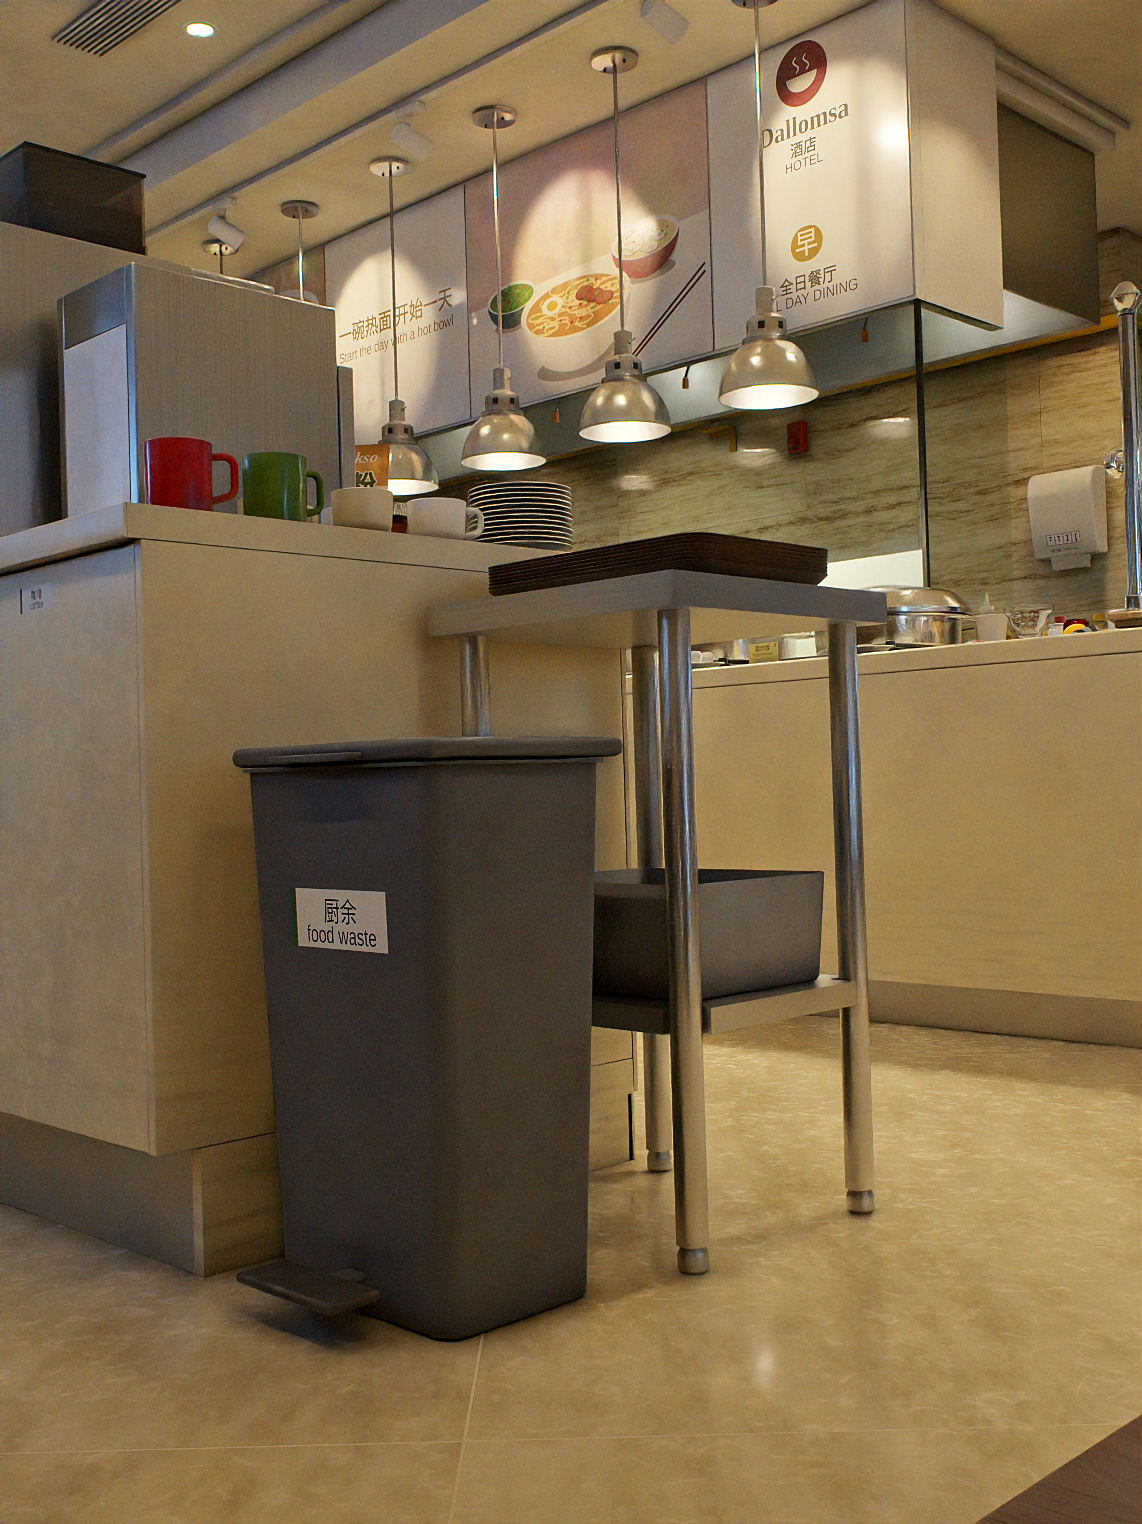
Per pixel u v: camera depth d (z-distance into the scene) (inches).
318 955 68.30
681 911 71.51
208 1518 48.72
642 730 90.64
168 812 72.57
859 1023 80.52
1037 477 253.34
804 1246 75.15
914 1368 59.33
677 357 193.42
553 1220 67.11
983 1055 124.37
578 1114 68.15
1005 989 132.38
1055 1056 123.03
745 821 151.92
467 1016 63.73
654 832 90.53
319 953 68.24
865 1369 59.37
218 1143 73.85
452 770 63.17
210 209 226.66
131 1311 68.51
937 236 172.90
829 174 177.24
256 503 79.09
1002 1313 65.06
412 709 82.81
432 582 84.06
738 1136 98.67
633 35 179.41
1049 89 193.61
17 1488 51.23
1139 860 124.01
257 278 257.43
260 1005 75.68
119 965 73.61
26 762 80.10
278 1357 62.42
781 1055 127.00
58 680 77.62
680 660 71.75
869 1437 53.26
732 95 187.02
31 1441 54.95
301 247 228.77
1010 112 192.74
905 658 139.07
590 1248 75.83
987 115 181.22
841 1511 47.96
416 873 63.35
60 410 90.87
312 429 92.92
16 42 190.06
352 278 239.47
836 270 176.66
